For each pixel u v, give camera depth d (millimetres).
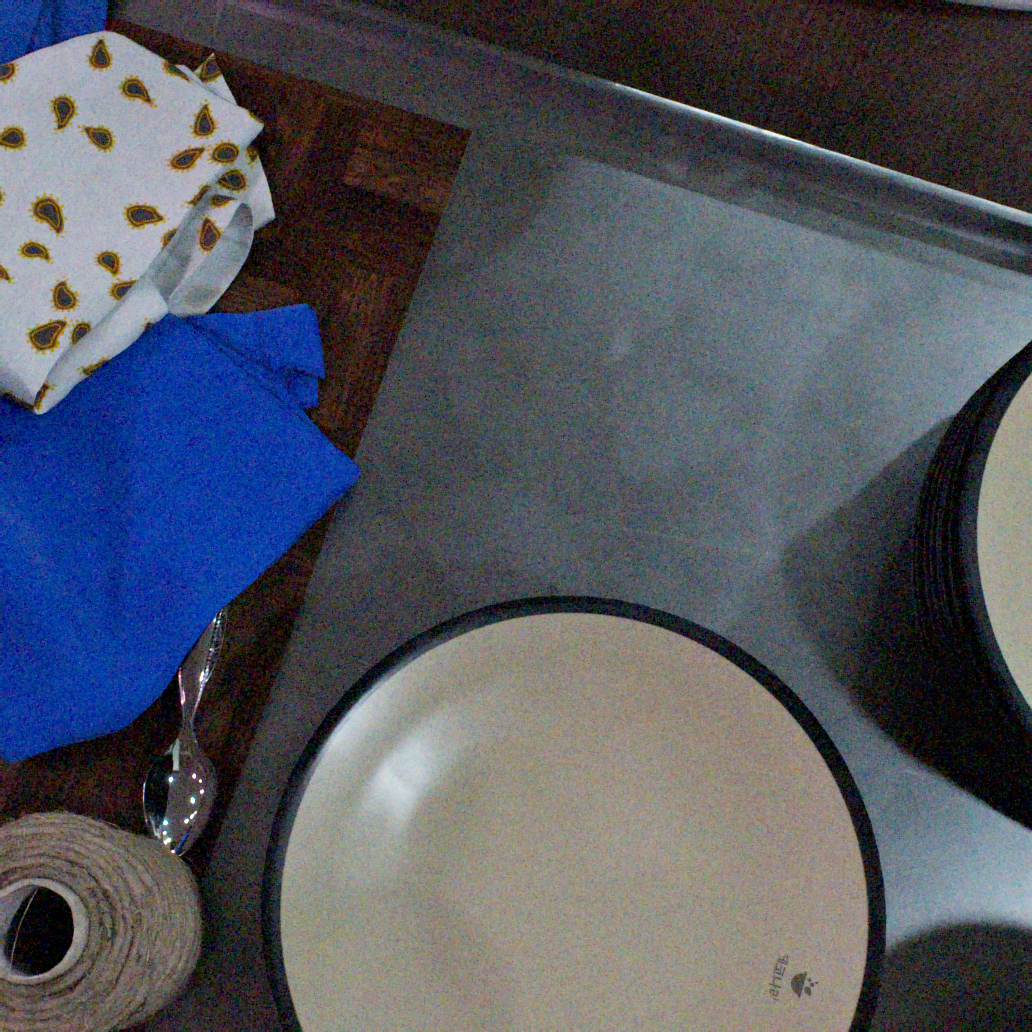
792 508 649
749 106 820
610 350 662
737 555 642
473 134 685
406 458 645
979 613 557
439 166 676
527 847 561
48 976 441
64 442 625
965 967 605
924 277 679
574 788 567
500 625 562
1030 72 754
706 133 683
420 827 560
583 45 815
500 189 679
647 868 562
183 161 658
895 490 654
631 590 636
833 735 626
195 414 633
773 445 656
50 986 447
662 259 674
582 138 687
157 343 632
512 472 646
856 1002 535
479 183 679
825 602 639
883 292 676
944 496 589
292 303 656
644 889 560
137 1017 545
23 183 640
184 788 601
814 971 545
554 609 564
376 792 555
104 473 626
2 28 672
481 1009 546
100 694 586
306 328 641
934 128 807
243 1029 585
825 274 677
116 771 603
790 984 546
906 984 602
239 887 598
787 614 637
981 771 625
